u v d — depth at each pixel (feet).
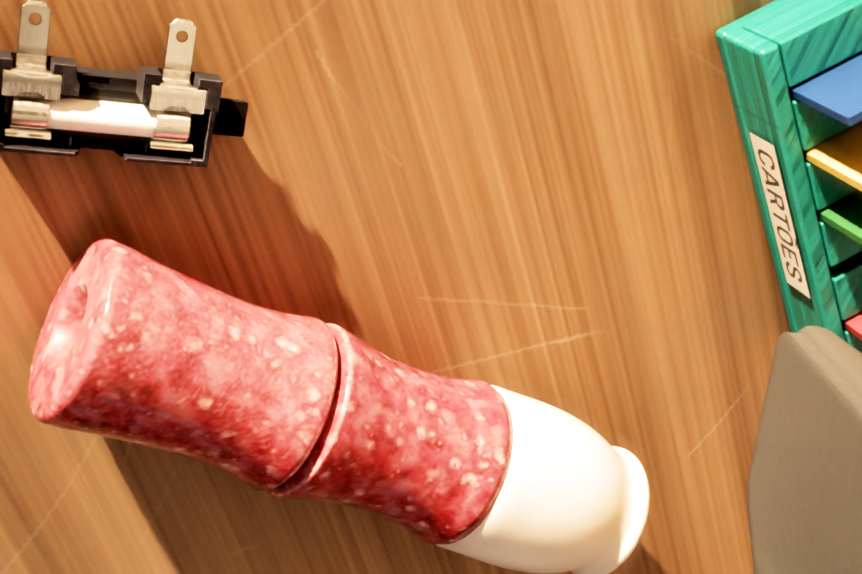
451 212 0.894
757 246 0.994
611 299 0.969
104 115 0.751
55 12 0.752
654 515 1.075
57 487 0.880
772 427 0.262
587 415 1.007
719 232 0.977
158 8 0.771
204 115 0.783
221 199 0.834
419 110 0.854
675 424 1.041
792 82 0.871
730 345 1.026
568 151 0.904
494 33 0.849
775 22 0.880
